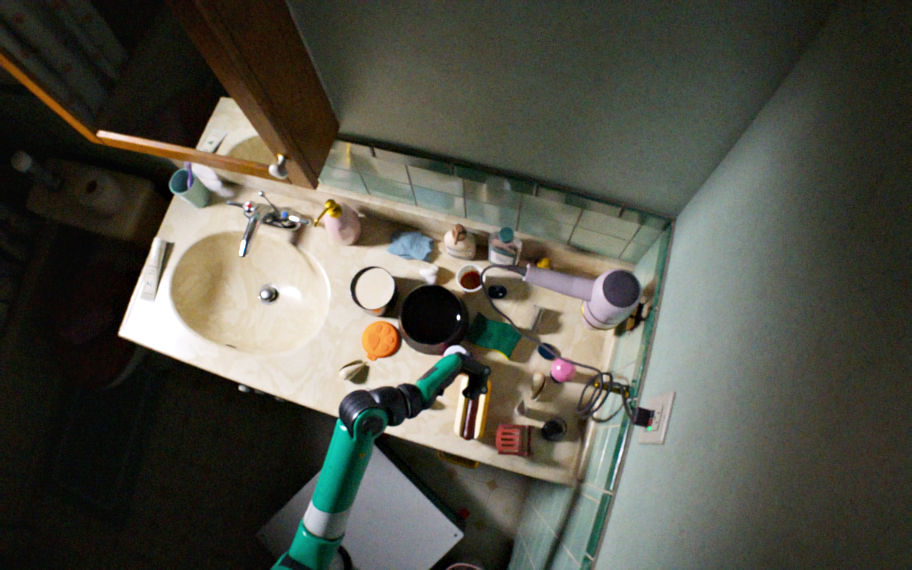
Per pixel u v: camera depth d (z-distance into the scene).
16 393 1.911
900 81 0.289
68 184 1.556
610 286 0.874
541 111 0.737
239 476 2.011
